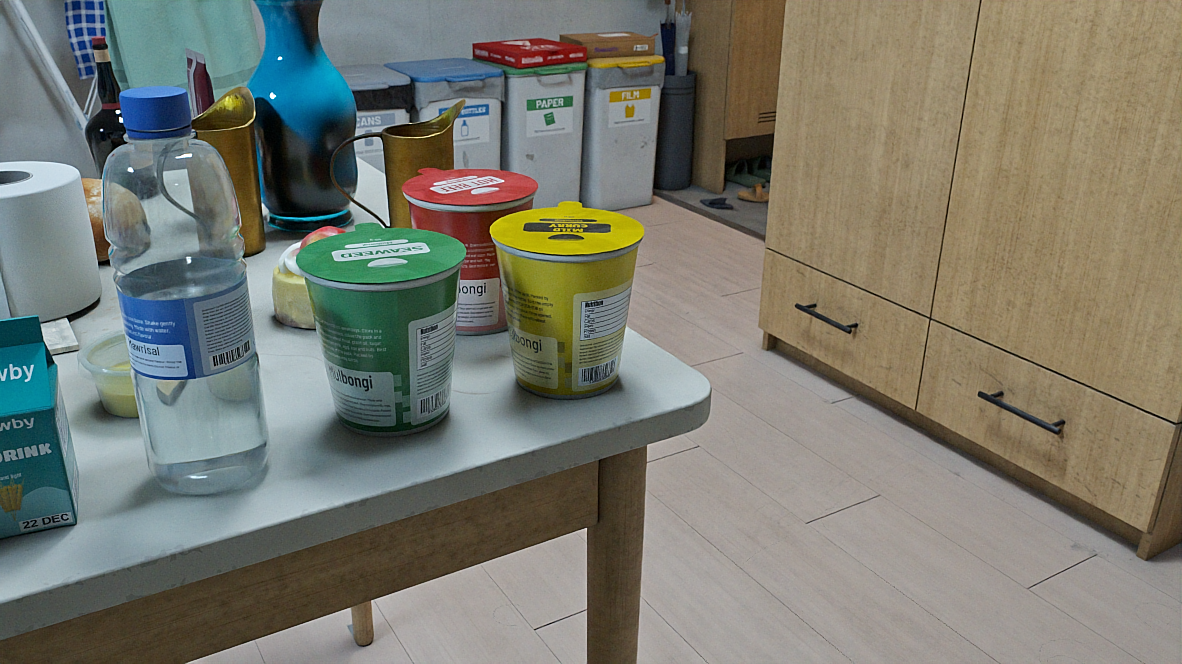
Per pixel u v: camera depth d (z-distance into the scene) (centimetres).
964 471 196.8
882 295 207.9
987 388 189.6
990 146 178.6
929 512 183.4
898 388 209.2
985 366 188.9
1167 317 157.1
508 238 63.0
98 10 267.6
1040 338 177.5
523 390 67.1
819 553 171.5
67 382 67.2
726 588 162.5
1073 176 166.0
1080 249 167.5
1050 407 178.5
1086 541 175.8
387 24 326.8
